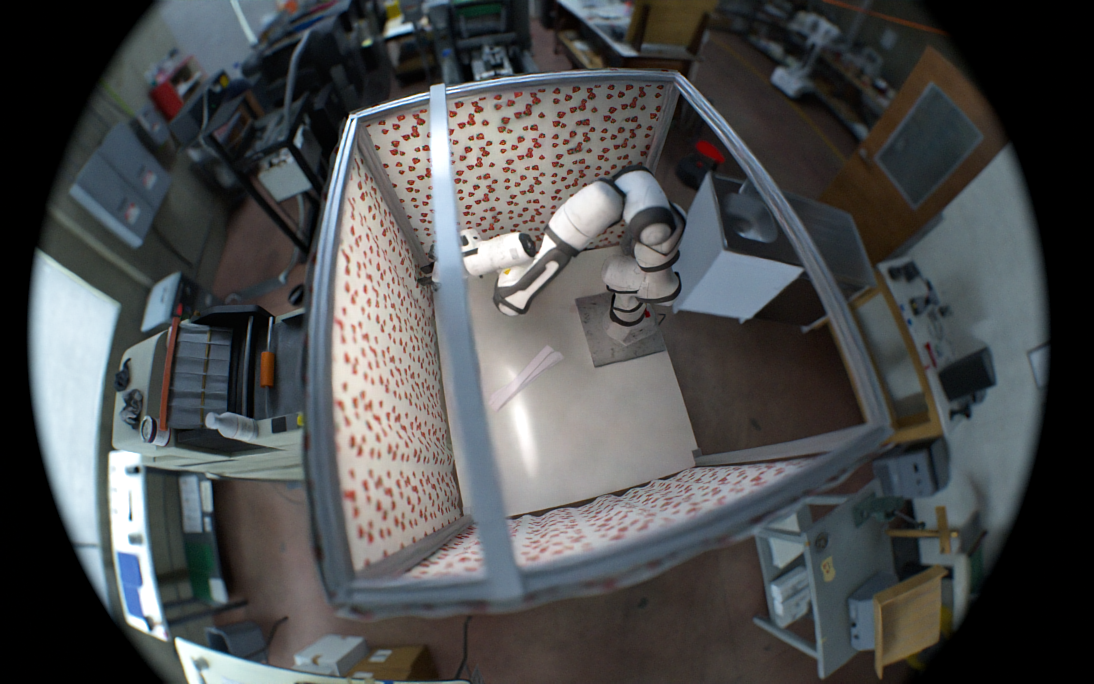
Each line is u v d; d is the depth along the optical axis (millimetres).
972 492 1033
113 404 1237
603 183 697
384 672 1197
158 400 642
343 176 570
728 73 3940
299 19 2080
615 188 697
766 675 1331
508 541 333
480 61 2280
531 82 691
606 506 889
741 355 2237
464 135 835
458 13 2105
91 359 1097
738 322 2334
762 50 4634
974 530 878
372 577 378
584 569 338
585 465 1155
